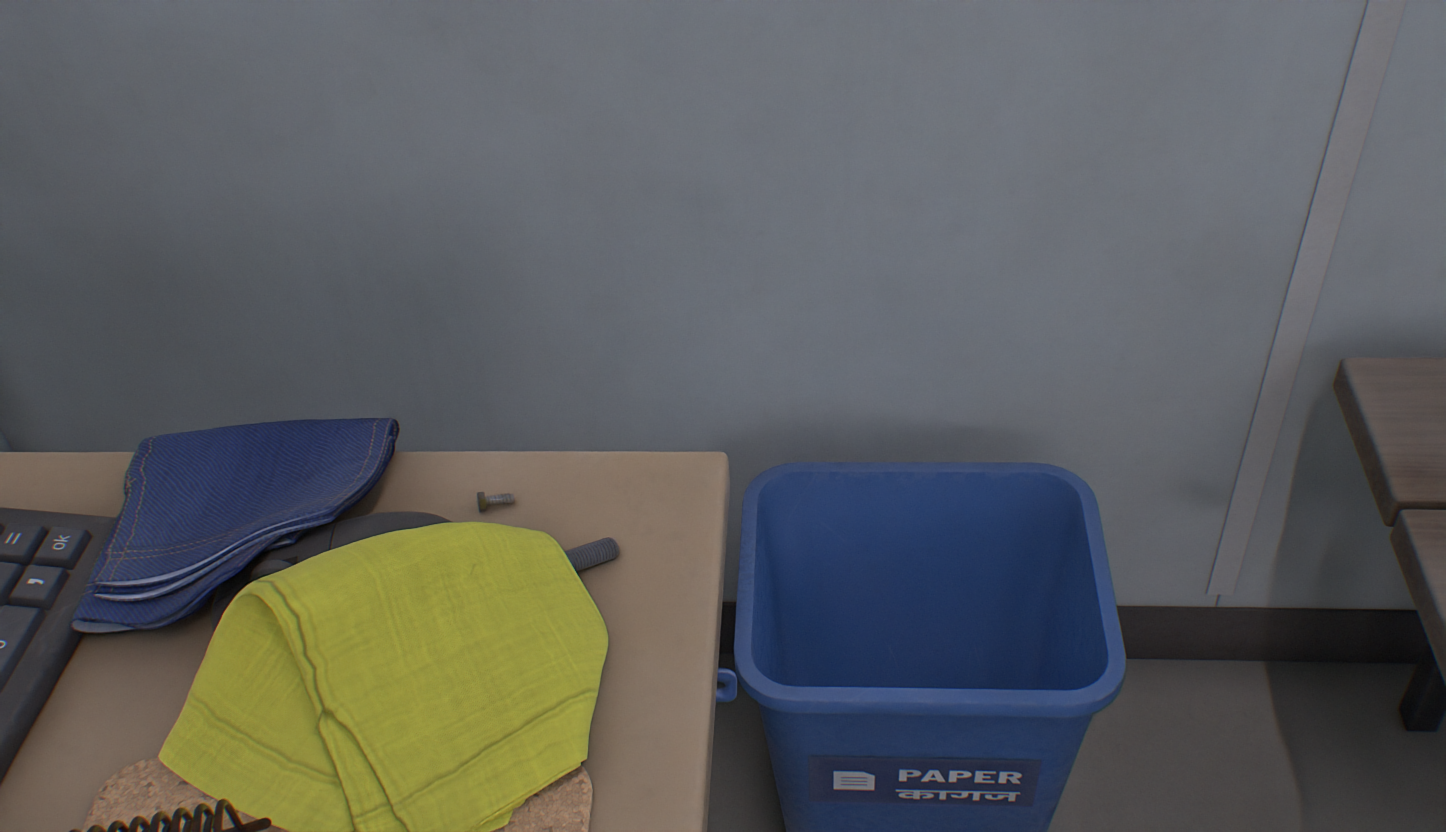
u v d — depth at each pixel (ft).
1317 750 4.657
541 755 1.799
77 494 2.239
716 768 4.701
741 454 4.387
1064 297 3.926
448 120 3.638
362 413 4.344
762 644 3.813
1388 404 3.703
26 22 3.512
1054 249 3.820
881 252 3.852
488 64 3.526
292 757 1.850
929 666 4.450
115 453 2.301
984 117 3.562
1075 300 3.931
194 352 4.208
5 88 3.639
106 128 3.704
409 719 1.841
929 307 3.970
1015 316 3.977
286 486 2.146
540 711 1.835
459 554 1.907
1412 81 3.449
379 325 4.106
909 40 3.431
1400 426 3.645
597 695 1.924
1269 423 4.194
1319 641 4.827
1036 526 4.064
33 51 3.565
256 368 4.240
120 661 2.003
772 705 3.487
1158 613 4.772
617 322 4.057
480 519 2.161
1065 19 3.378
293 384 4.276
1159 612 4.768
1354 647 4.838
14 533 2.090
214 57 3.550
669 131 3.629
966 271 3.881
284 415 4.364
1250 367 4.062
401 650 1.860
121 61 3.571
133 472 2.172
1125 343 4.024
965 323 4.002
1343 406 3.817
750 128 3.612
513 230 3.859
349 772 1.814
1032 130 3.581
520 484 2.210
